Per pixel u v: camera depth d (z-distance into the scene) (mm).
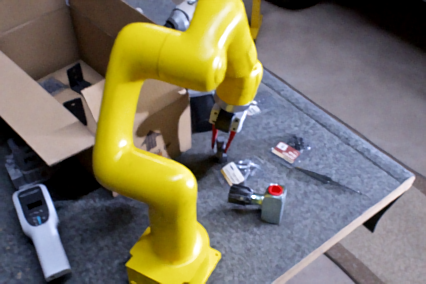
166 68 776
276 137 1266
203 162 1211
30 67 1367
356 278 1894
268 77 1416
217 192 1152
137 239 1070
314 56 2776
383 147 2333
